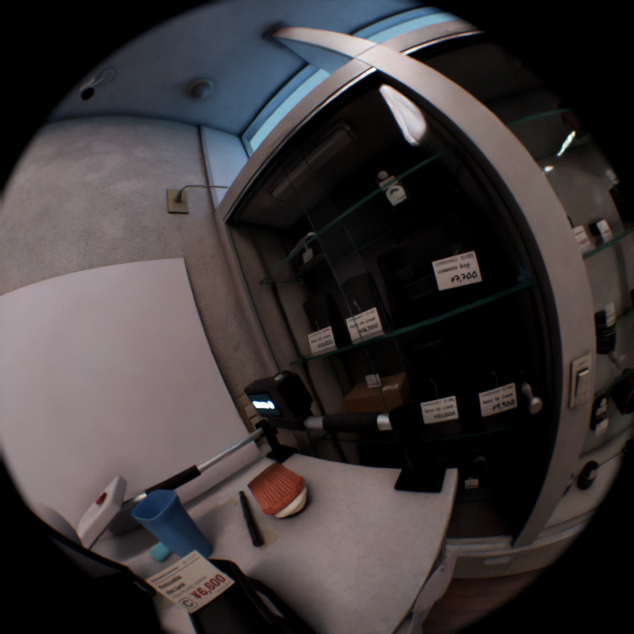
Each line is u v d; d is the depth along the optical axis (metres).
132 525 0.122
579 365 0.090
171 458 0.256
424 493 0.146
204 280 0.474
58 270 0.170
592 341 0.074
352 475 0.233
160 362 0.320
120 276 0.298
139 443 0.225
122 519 0.115
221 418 0.365
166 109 0.373
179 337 0.368
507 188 0.128
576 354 0.097
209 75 0.305
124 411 0.230
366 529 0.130
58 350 0.153
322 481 0.241
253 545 0.133
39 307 0.123
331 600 0.051
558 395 0.124
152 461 0.227
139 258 0.346
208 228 0.523
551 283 0.119
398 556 0.082
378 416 0.191
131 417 0.236
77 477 0.093
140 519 0.083
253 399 0.305
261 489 0.180
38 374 0.101
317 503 0.196
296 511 0.174
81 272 0.220
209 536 0.145
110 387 0.225
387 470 0.214
